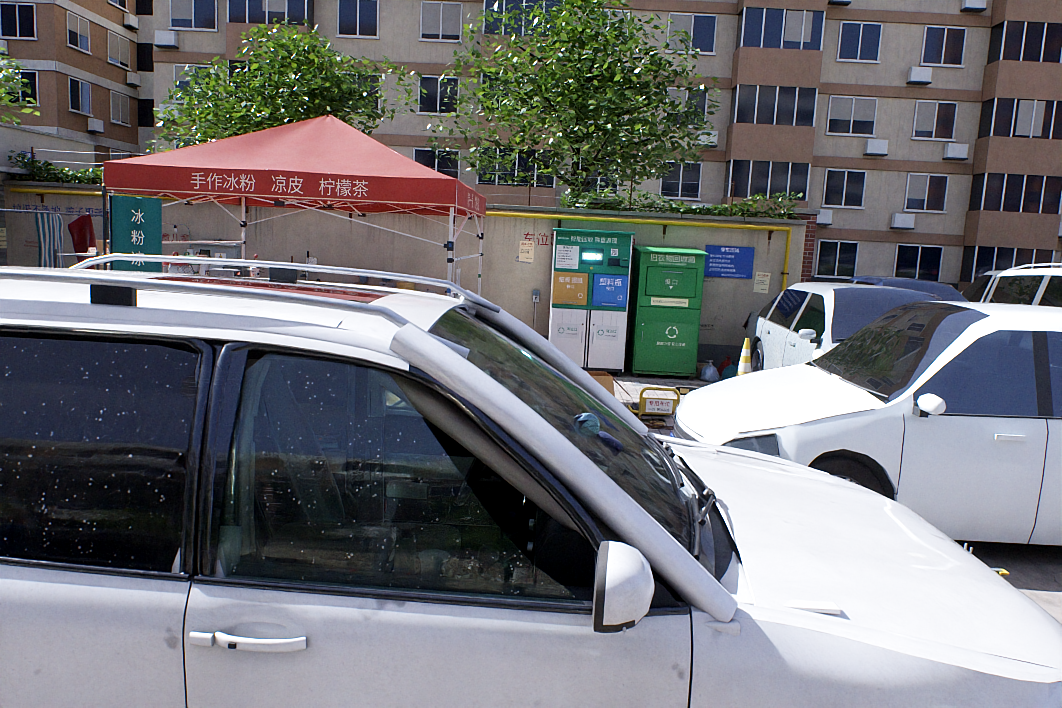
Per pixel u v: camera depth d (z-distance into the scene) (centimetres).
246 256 1140.1
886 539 232.2
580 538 177.7
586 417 213.1
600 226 1122.5
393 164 688.7
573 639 159.4
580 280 1050.3
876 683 161.4
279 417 284.3
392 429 320.3
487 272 1135.6
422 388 181.0
